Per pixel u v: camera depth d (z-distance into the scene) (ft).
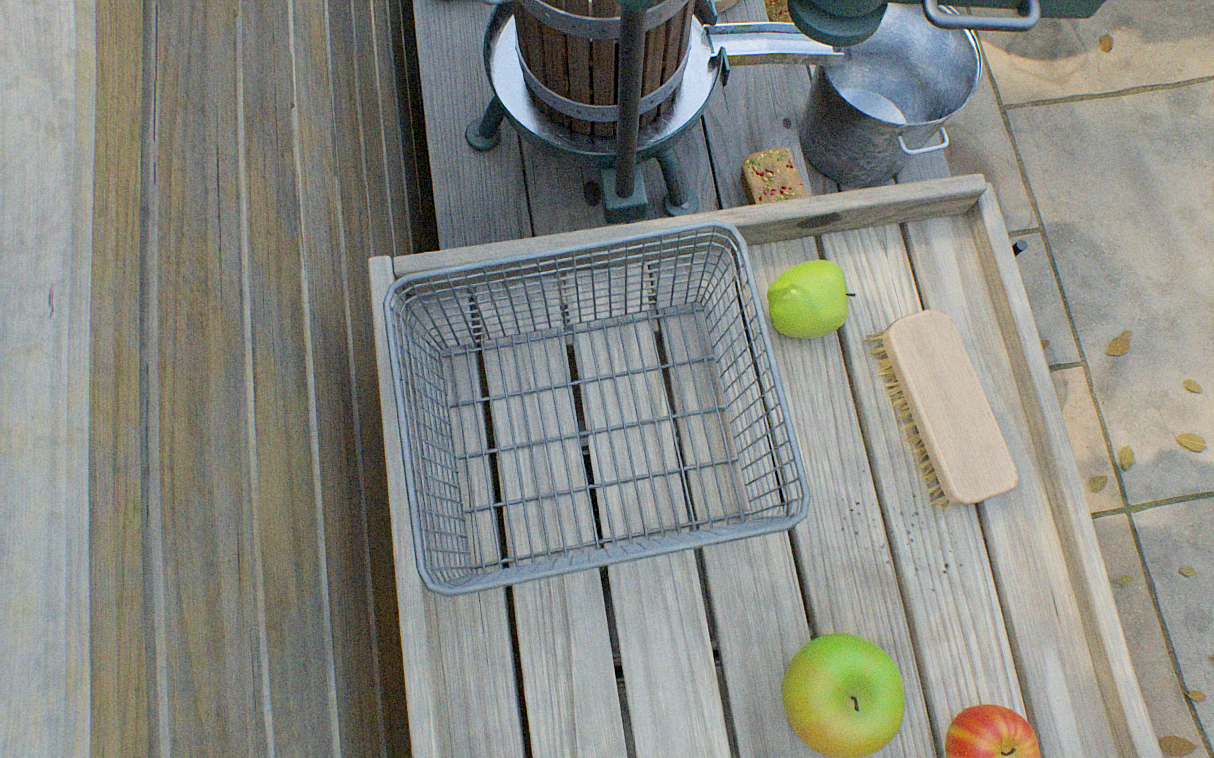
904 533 2.207
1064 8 2.241
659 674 2.113
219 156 1.795
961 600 2.162
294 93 2.475
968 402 2.149
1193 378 5.194
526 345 2.342
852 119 3.985
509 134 4.069
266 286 1.987
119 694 1.127
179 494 1.399
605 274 2.398
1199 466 5.047
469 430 2.277
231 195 1.837
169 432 1.397
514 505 2.224
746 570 2.181
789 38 3.778
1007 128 5.671
